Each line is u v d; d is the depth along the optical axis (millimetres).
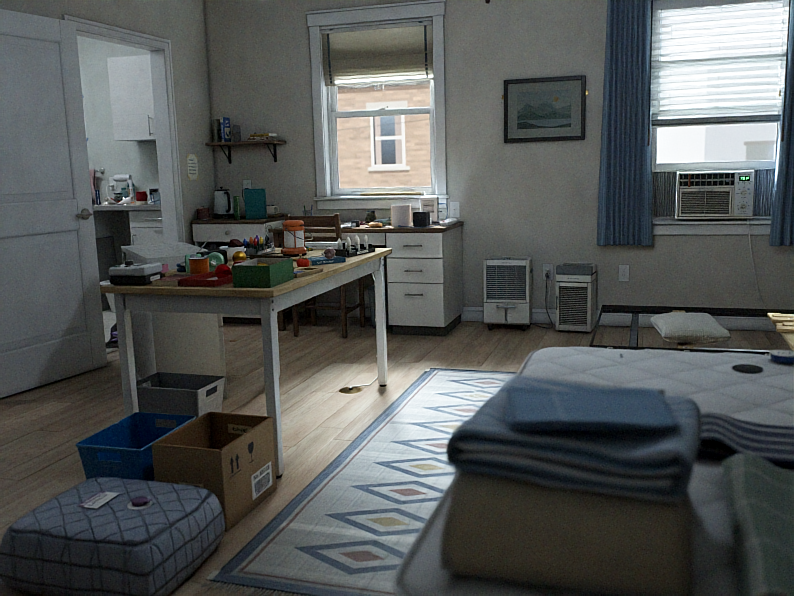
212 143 6097
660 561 976
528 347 5028
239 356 5013
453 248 5548
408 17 5651
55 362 4497
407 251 5332
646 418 1120
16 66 4180
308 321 6084
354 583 2241
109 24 5073
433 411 3776
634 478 1033
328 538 2516
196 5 6033
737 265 5287
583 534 1015
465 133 5688
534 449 1082
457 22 5571
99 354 4782
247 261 3048
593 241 5545
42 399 4183
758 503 1166
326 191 6088
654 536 986
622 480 1027
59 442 3505
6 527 2673
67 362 4572
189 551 2276
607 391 1243
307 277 3148
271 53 6032
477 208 5754
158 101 5721
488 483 1091
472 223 5784
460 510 1067
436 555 1139
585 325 5408
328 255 3562
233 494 2623
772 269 5226
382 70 5818
